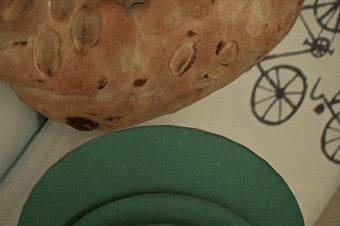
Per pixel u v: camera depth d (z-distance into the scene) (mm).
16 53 171
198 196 80
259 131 235
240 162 82
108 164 81
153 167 80
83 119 185
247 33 178
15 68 172
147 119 187
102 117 185
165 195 77
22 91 184
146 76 179
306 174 247
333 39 231
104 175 81
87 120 186
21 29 168
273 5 176
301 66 231
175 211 76
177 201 76
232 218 78
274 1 176
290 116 236
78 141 208
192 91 185
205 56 179
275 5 176
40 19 170
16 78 174
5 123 207
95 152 81
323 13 226
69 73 174
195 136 81
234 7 178
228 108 227
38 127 213
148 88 180
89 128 186
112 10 176
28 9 166
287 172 245
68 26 173
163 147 81
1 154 210
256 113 232
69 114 184
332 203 282
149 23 177
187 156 81
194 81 182
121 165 81
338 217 287
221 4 179
